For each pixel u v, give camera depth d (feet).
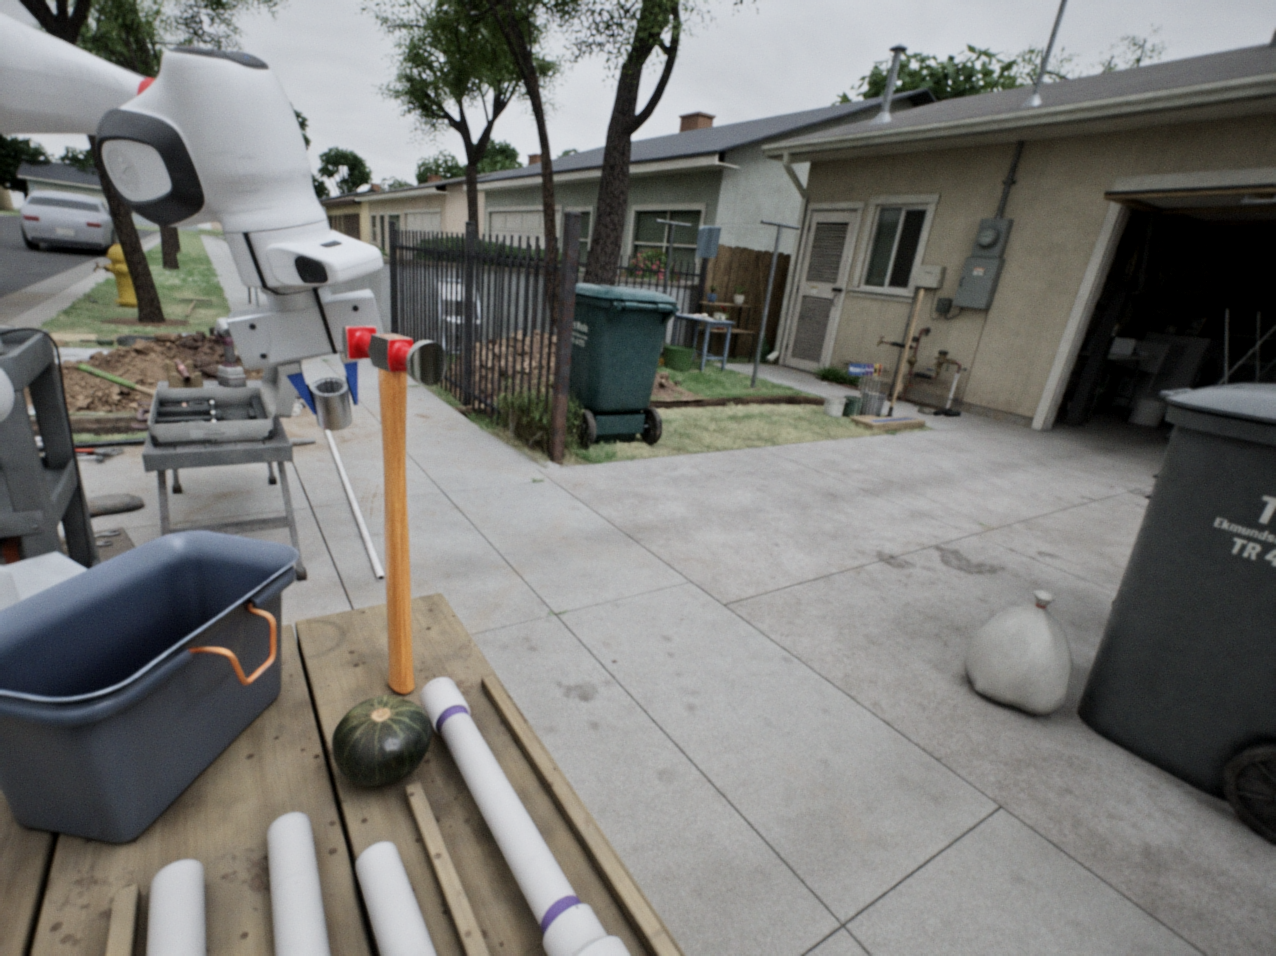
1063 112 17.222
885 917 4.000
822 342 26.985
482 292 14.115
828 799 4.870
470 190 40.220
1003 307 20.629
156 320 23.181
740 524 10.087
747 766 5.120
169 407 7.022
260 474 10.085
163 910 1.165
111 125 1.660
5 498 4.982
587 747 5.150
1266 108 14.953
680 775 4.960
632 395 13.381
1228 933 4.171
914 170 22.652
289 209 1.748
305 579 7.155
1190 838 4.884
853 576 8.680
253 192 1.693
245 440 6.543
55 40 1.932
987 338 21.157
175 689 1.388
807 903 4.036
